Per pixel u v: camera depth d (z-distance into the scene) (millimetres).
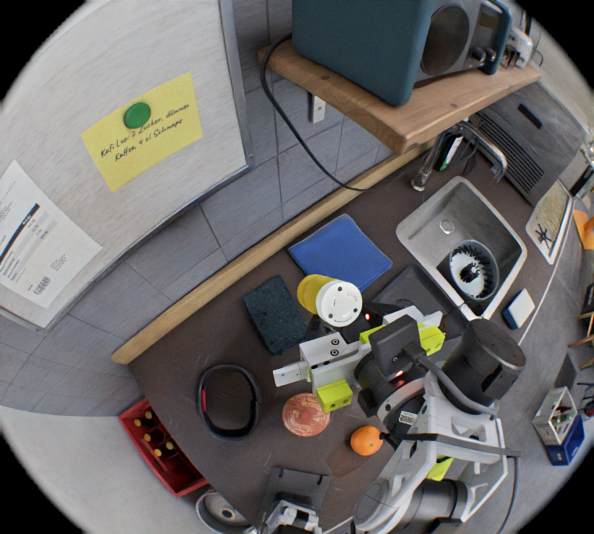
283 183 559
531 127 608
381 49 176
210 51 226
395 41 159
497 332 183
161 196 352
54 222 237
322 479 519
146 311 558
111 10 103
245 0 197
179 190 368
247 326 666
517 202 820
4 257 186
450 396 174
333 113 476
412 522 110
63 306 333
